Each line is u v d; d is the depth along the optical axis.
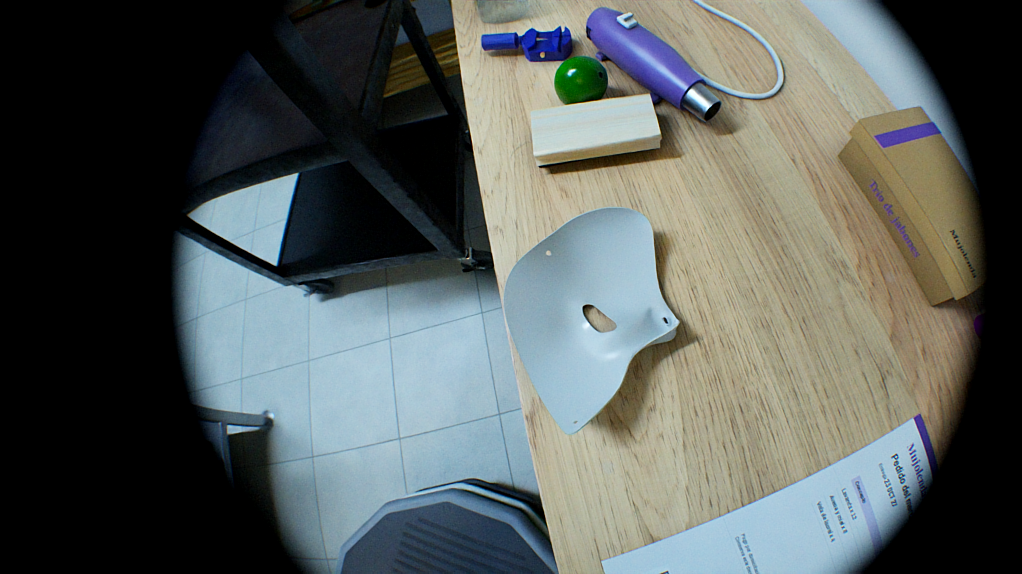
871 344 0.289
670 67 0.360
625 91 0.416
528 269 0.308
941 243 0.263
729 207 0.348
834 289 0.310
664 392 0.292
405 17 0.905
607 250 0.328
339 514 0.978
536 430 0.290
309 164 0.639
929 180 0.282
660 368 0.299
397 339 1.170
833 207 0.339
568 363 0.300
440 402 1.084
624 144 0.355
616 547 0.253
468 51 0.472
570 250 0.323
